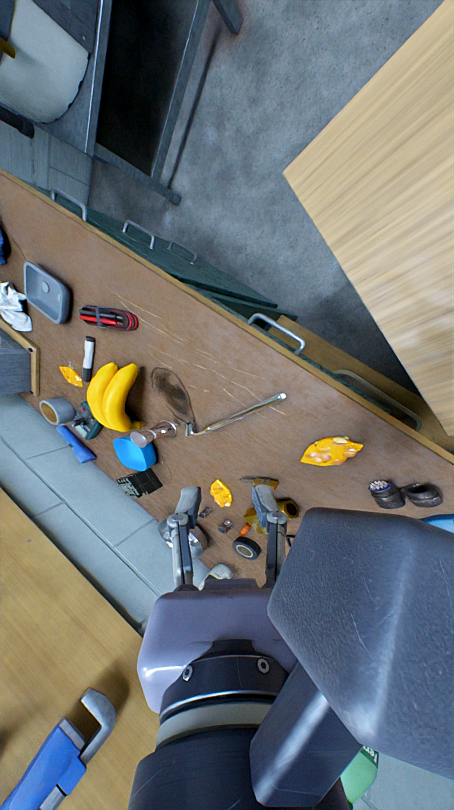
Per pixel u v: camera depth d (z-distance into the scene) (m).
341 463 0.336
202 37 0.853
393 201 0.321
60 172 1.217
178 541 0.125
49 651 0.450
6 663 0.420
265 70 0.810
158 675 0.067
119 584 0.583
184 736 0.056
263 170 0.924
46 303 0.533
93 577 0.573
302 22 0.729
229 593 0.088
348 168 0.329
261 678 0.063
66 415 0.676
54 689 0.421
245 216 1.019
